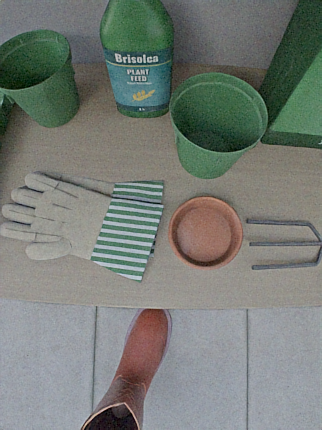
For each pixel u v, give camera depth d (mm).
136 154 420
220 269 371
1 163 416
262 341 615
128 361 525
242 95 336
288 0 351
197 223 381
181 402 574
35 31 350
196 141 425
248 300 359
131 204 371
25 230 360
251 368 597
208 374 594
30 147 424
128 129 434
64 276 366
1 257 371
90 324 624
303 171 416
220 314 634
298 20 271
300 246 381
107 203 372
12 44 352
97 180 405
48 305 635
